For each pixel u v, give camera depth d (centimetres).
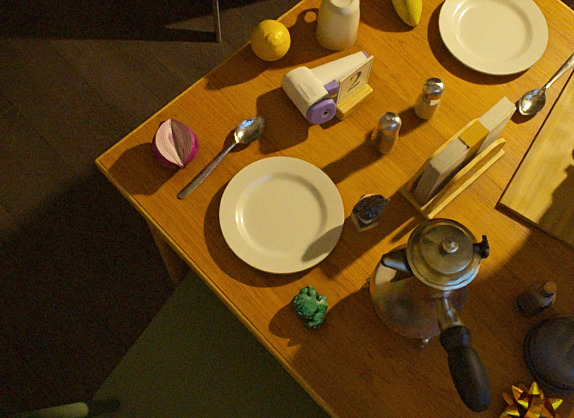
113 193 191.9
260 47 116.7
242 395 129.8
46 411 104.0
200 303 135.6
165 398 128.9
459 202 114.5
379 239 111.5
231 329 134.1
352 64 118.9
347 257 110.2
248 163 115.2
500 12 127.6
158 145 109.2
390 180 115.3
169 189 112.9
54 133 197.5
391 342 105.7
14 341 176.3
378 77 122.3
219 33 206.8
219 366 131.5
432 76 122.9
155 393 129.2
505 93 122.3
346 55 123.6
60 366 174.7
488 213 114.0
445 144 108.6
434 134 118.8
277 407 129.3
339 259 110.0
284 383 130.9
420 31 126.2
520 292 109.5
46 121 198.7
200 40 210.8
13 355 175.1
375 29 125.9
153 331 133.2
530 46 124.4
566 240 112.0
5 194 190.3
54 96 201.7
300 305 104.1
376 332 106.2
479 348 106.0
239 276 108.3
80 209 189.7
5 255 184.2
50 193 191.0
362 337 105.8
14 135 196.7
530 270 110.9
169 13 213.7
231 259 109.2
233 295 107.2
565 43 126.7
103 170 113.8
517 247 112.2
